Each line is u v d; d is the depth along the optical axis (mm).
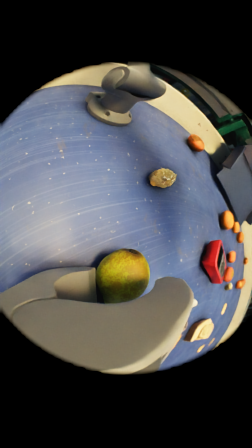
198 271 282
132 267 124
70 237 152
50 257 134
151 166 255
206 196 379
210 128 425
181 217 274
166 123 361
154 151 274
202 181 387
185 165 341
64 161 163
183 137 403
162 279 93
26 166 131
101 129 209
